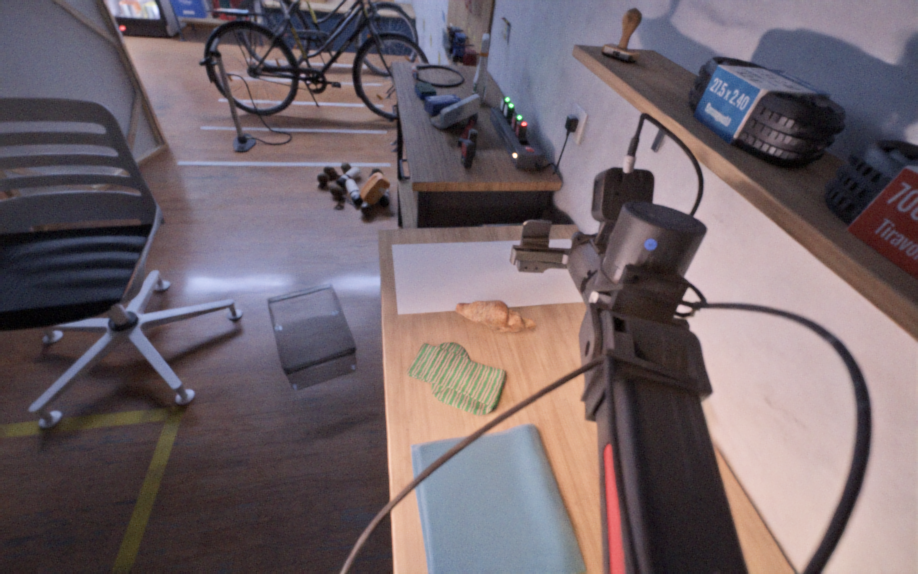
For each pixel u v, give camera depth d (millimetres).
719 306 250
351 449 1455
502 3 1688
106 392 1510
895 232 331
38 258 1242
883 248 340
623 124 917
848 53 479
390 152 3092
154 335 1709
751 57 601
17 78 1895
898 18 433
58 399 1472
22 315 1108
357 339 1805
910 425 440
